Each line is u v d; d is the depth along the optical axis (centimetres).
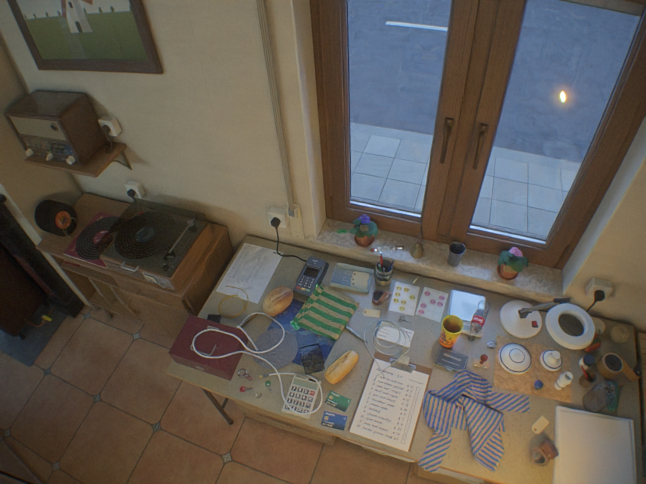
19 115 164.1
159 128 171.6
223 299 179.8
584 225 149.2
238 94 144.6
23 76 175.4
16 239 210.9
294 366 157.8
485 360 147.4
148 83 154.4
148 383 233.5
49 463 201.7
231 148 166.2
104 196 229.9
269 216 184.2
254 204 187.9
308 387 150.4
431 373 152.0
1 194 189.7
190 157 178.9
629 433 127.7
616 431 128.9
